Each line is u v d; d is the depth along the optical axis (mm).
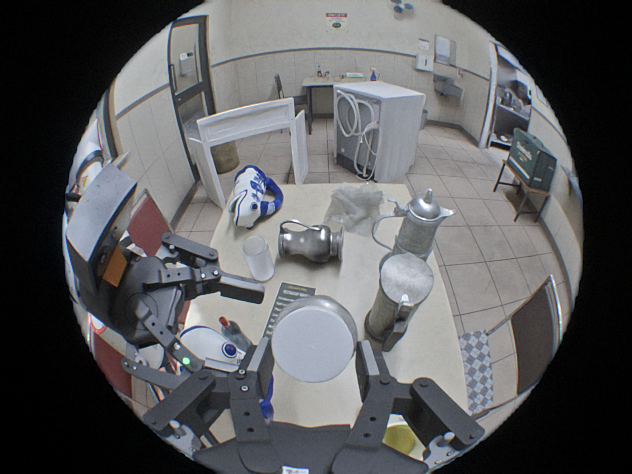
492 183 2350
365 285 639
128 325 117
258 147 2923
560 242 1419
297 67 2949
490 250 1646
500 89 2364
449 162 2631
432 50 2559
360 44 2651
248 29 2363
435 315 561
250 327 557
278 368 484
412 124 1996
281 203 854
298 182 2109
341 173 2400
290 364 113
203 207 2101
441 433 58
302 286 640
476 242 1713
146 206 823
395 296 396
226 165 2458
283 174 2418
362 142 1952
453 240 1739
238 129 1605
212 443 305
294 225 806
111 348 436
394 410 88
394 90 1833
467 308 1321
